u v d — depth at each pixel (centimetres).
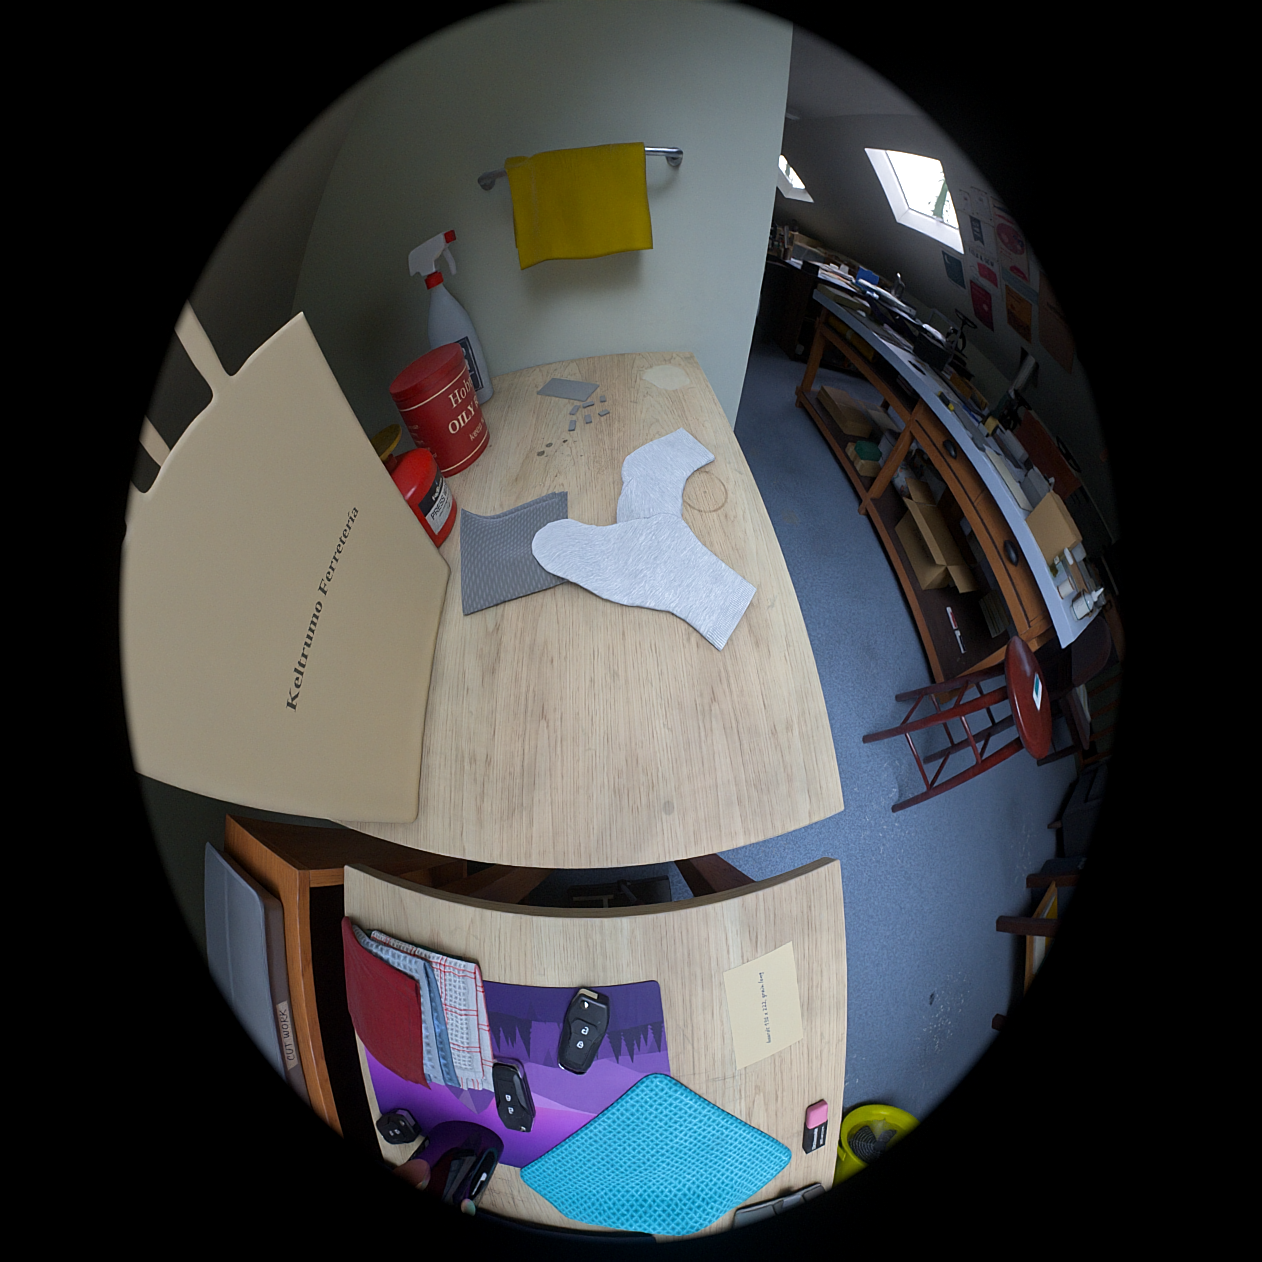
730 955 19.2
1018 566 50.2
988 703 45.6
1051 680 72.6
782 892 21.0
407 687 25.0
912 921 62.8
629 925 21.1
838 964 16.8
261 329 21.4
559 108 19.7
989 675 52.3
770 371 226.5
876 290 162.7
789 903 20.5
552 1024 16.6
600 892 81.4
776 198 351.4
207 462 5.1
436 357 33.9
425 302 42.0
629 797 24.2
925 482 114.4
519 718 27.4
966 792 78.7
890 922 65.8
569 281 46.0
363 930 18.5
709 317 53.1
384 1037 11.6
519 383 55.2
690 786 24.3
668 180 31.2
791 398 205.7
